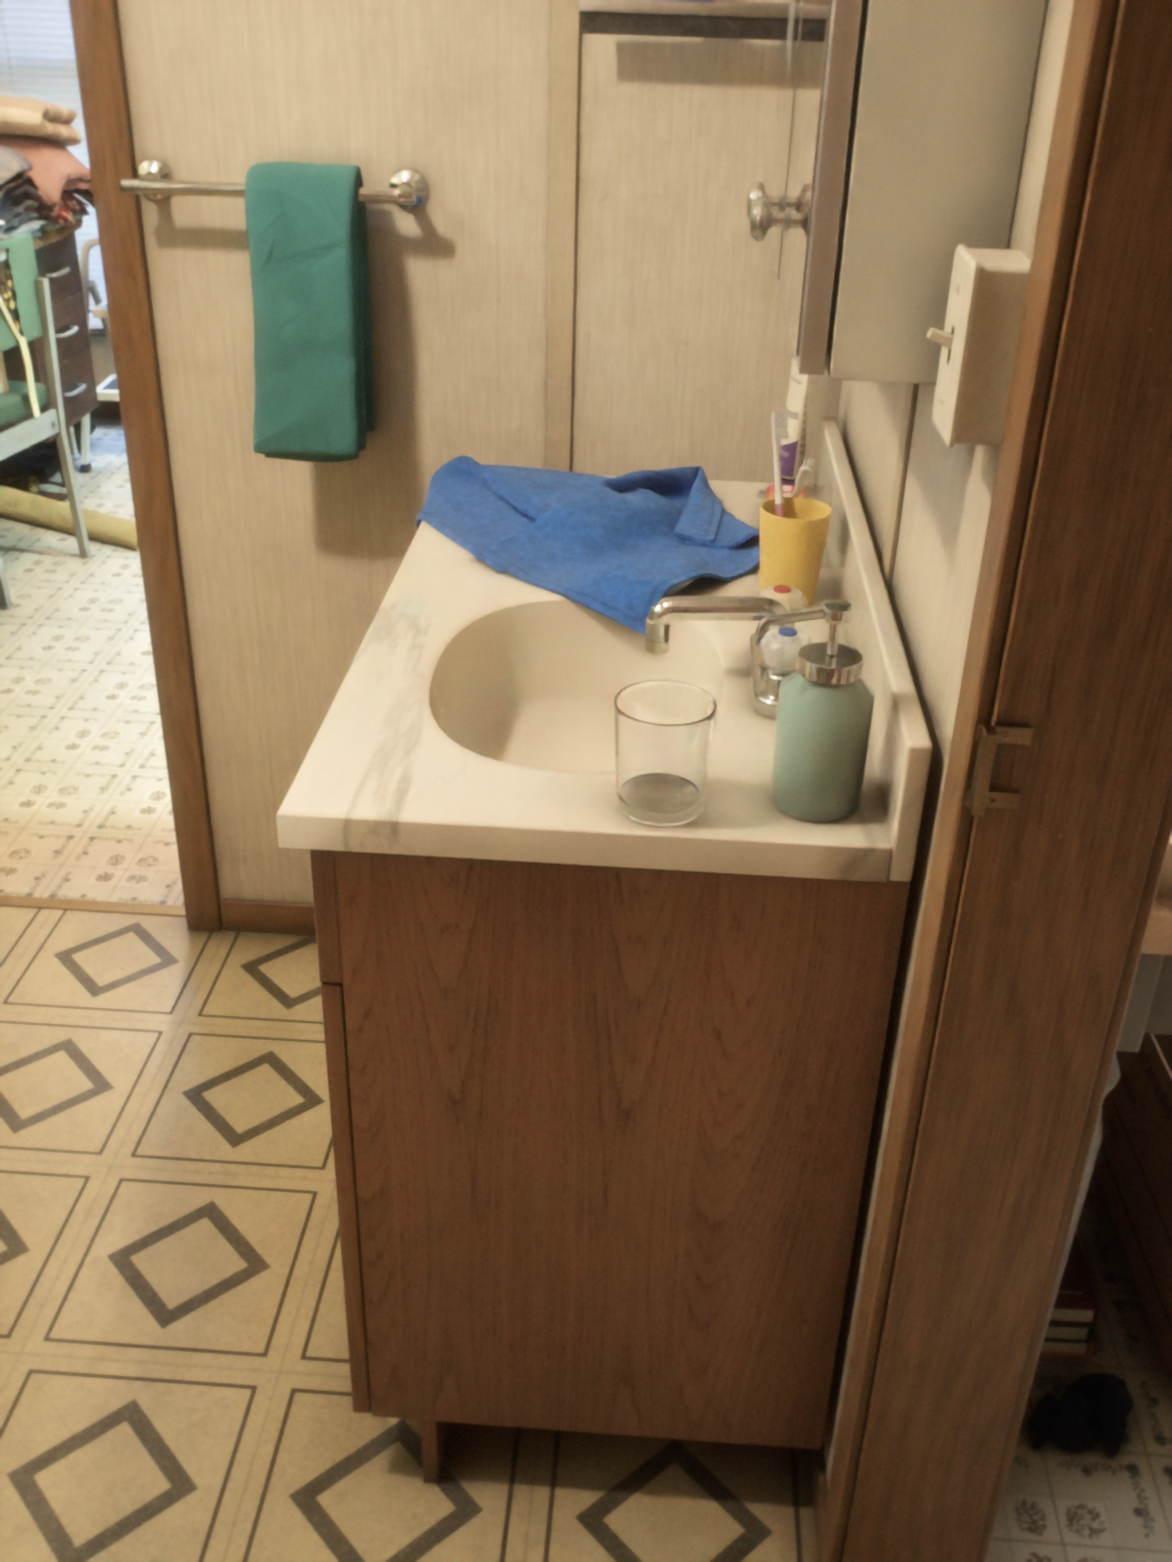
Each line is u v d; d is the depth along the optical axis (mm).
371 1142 1333
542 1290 1412
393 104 1810
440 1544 1504
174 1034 2192
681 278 1887
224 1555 1487
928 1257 1183
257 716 2235
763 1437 1494
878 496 1533
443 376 1967
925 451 1263
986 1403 1261
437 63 1785
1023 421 864
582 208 1854
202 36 1787
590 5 1687
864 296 1001
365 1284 1423
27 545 3932
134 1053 2152
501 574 1616
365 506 2062
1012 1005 1058
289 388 1860
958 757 995
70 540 3974
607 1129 1308
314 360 1844
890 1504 1334
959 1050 1081
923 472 1267
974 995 1056
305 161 1848
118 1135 2004
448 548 1682
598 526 1682
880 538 1502
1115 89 771
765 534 1526
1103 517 881
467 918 1207
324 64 1793
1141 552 890
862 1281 1279
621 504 1710
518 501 1784
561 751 1544
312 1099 2077
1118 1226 1894
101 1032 2192
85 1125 2019
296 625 2158
